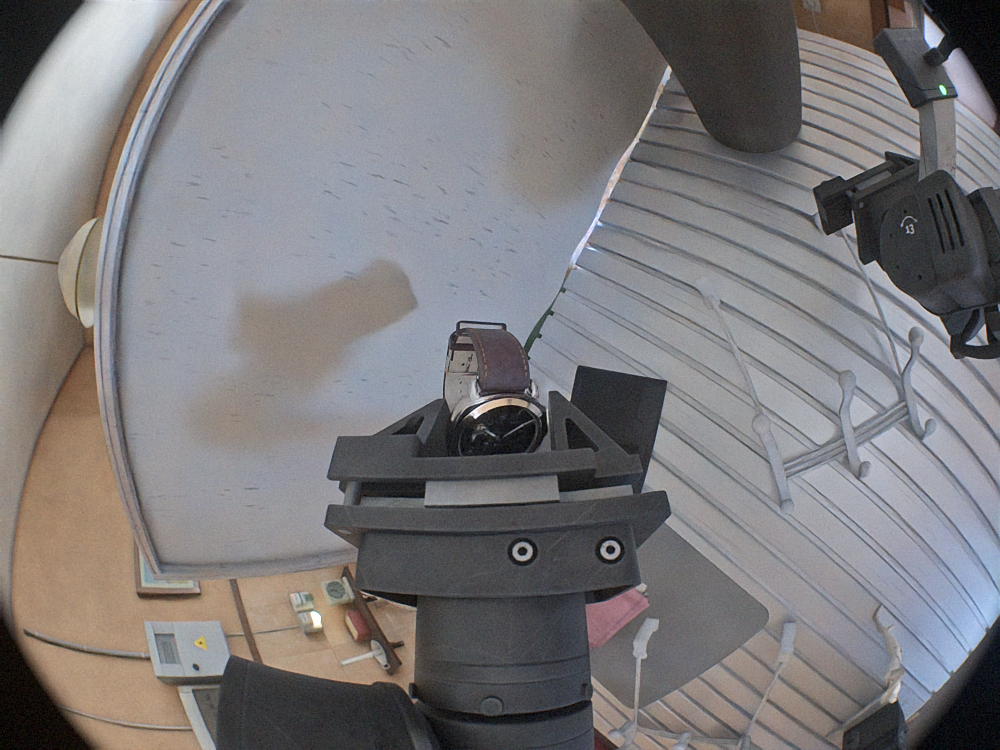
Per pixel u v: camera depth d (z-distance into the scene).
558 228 0.465
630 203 0.454
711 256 0.371
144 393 0.211
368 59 0.203
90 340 1.163
